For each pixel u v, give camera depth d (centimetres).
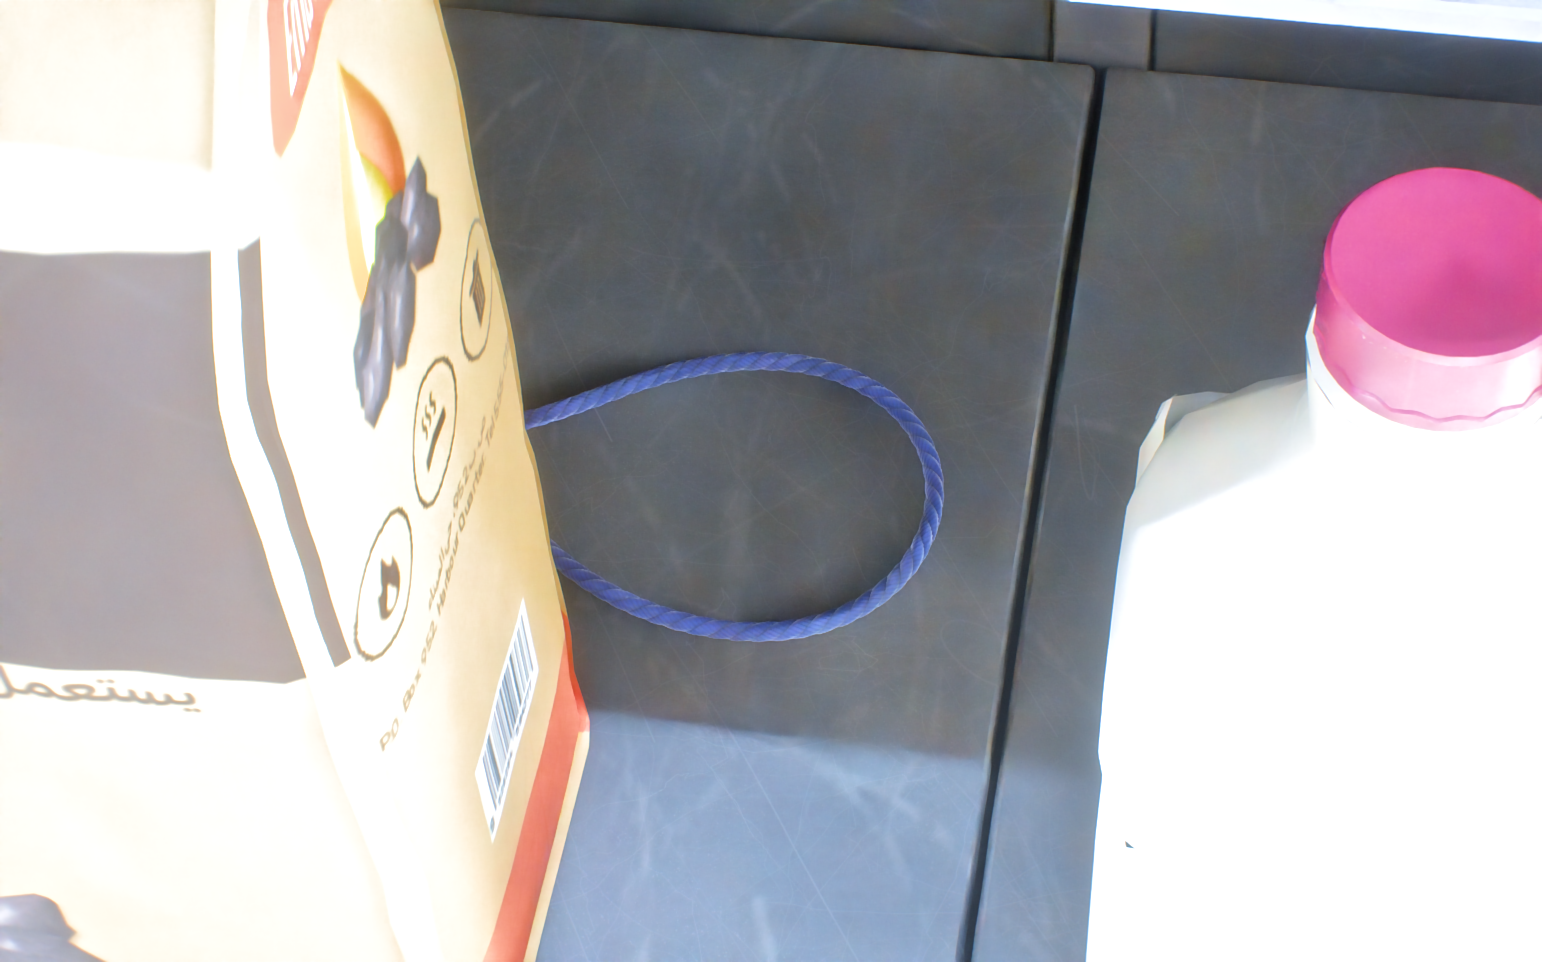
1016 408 81.6
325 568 51.3
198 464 47.8
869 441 81.2
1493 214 46.0
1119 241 85.0
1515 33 34.3
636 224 86.3
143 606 51.6
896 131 87.9
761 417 81.9
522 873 68.7
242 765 56.1
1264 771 50.3
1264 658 49.9
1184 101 88.0
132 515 49.1
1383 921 51.1
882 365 82.8
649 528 79.9
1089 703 75.9
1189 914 52.2
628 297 84.7
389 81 50.9
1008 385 82.1
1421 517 47.1
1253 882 51.4
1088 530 79.1
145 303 45.7
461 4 92.4
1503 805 49.4
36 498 49.1
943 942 72.2
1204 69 88.9
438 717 58.9
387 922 61.0
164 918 61.8
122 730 55.1
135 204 45.0
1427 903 50.7
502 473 61.9
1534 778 49.1
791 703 76.4
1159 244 84.8
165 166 44.7
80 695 54.3
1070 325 83.3
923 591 78.2
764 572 78.9
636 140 88.3
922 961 71.9
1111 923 53.5
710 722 76.2
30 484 48.8
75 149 44.6
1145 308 83.5
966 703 76.1
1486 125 86.8
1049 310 83.6
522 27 91.3
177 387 46.5
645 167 87.6
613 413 82.3
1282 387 52.5
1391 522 47.5
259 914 61.2
